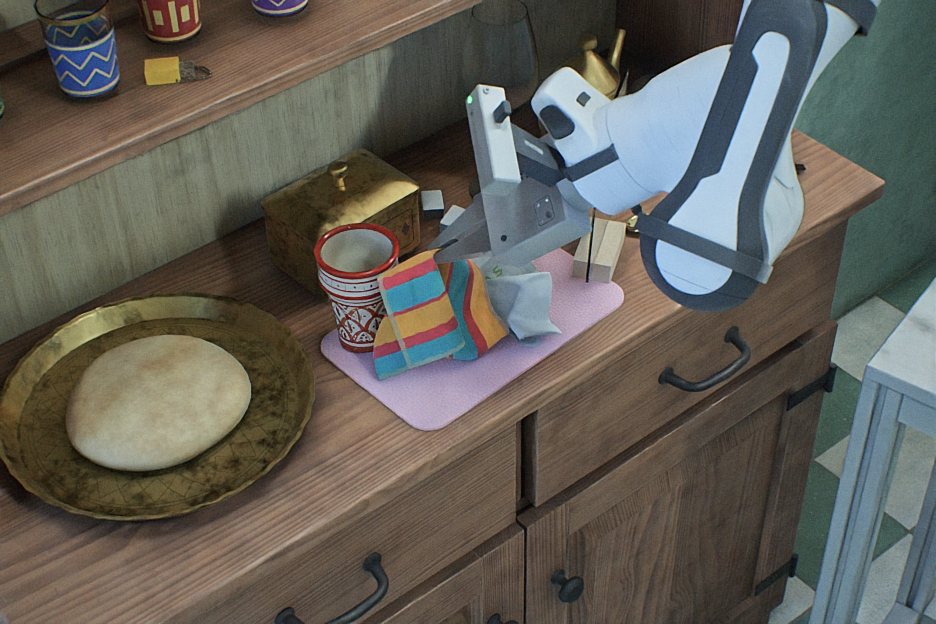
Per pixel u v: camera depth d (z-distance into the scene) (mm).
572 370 1470
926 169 2658
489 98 1235
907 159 2592
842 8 1097
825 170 1692
